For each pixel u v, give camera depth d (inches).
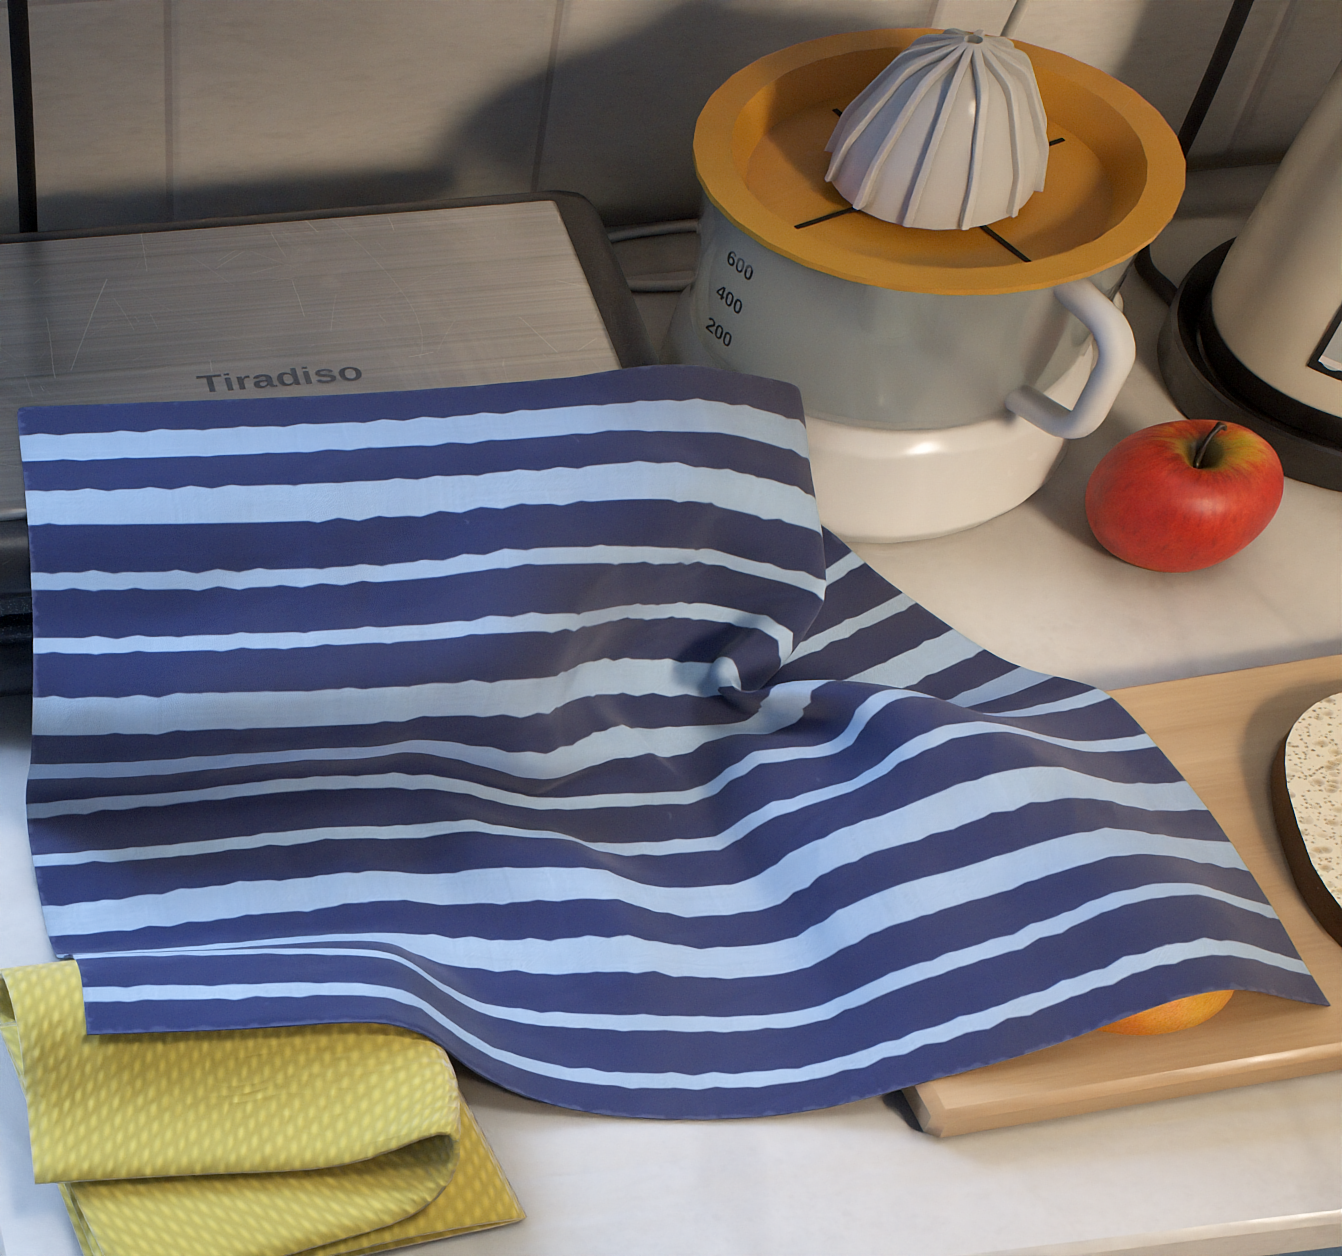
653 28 46.66
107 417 41.36
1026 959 39.17
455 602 40.53
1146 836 40.33
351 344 42.43
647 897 41.37
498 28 46.17
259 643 40.29
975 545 46.01
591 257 43.90
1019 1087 38.91
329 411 41.50
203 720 40.17
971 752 40.43
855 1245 38.30
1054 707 42.75
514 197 44.74
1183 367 47.42
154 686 40.02
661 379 41.84
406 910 41.32
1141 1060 39.21
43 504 40.33
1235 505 43.89
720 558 42.54
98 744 40.37
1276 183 45.50
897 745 40.89
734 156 42.36
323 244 43.72
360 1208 37.66
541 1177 38.85
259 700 40.08
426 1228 37.81
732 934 41.28
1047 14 47.70
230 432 41.21
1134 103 42.97
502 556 40.53
